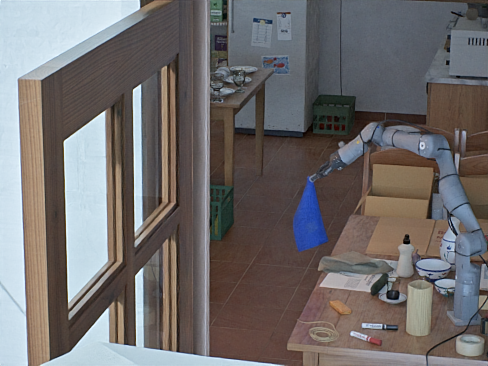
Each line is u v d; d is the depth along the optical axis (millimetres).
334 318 5525
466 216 5466
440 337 5354
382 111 11663
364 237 6462
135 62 2915
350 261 6112
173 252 3370
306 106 11107
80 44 2680
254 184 9921
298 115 11064
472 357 5178
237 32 10985
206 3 3529
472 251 5397
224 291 7930
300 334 5368
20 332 3653
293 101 11042
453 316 5513
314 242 5971
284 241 8760
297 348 5287
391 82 11582
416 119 11612
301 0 10813
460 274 5439
